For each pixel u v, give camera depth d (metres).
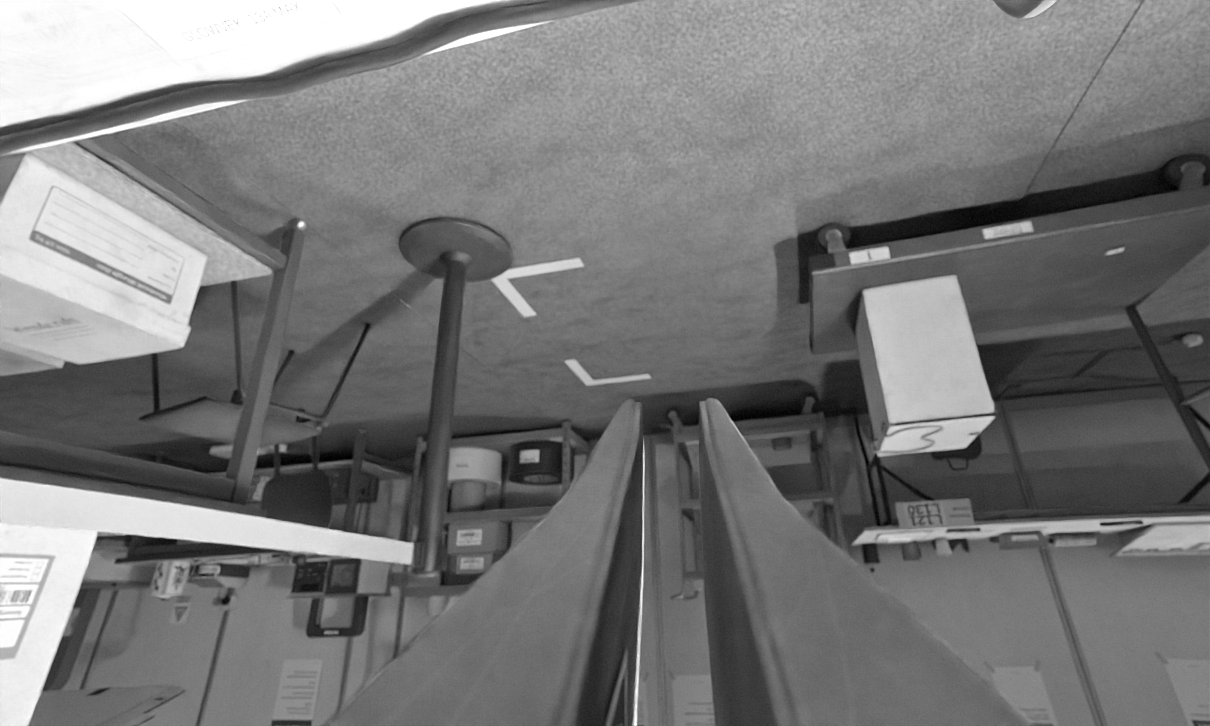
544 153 1.460
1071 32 1.195
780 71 1.254
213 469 4.378
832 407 3.383
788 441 3.171
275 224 1.693
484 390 2.981
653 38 1.174
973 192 1.641
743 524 0.059
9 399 2.932
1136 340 2.619
